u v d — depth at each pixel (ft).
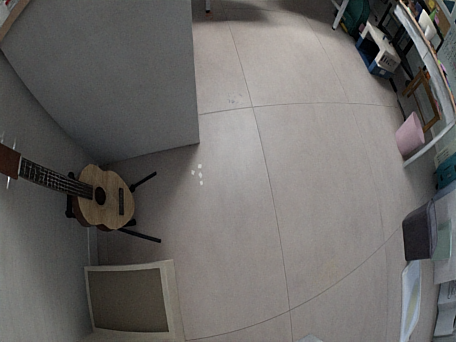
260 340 1.961
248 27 3.556
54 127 1.468
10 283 0.519
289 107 2.963
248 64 3.195
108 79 1.322
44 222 1.186
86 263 1.852
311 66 3.339
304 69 3.285
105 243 2.224
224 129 2.776
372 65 3.422
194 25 3.501
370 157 2.809
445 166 2.061
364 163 2.758
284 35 3.576
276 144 2.746
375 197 2.570
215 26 3.507
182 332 1.891
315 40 3.671
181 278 2.176
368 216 2.464
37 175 0.932
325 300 2.096
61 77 1.054
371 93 3.384
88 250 1.962
